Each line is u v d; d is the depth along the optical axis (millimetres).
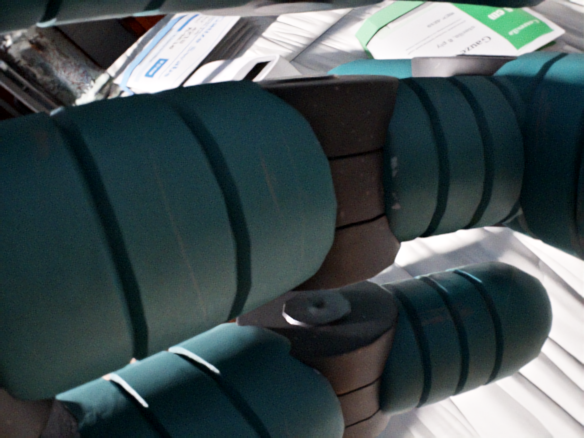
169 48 380
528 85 56
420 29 219
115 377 55
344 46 293
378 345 60
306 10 59
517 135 54
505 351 66
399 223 55
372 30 239
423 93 55
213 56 357
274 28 358
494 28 192
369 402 63
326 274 53
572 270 144
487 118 54
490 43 188
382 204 54
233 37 361
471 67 67
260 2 51
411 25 225
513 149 54
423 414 145
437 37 209
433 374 64
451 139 52
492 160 54
